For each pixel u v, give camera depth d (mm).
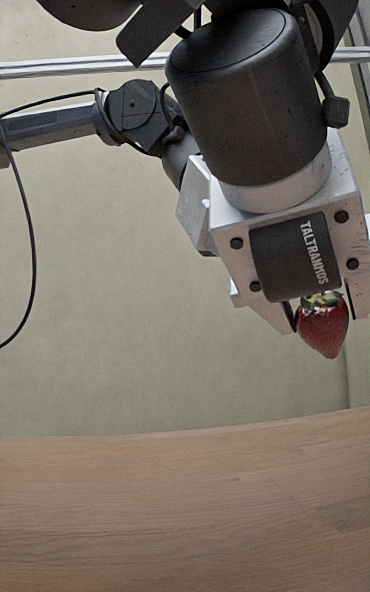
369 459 571
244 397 1754
